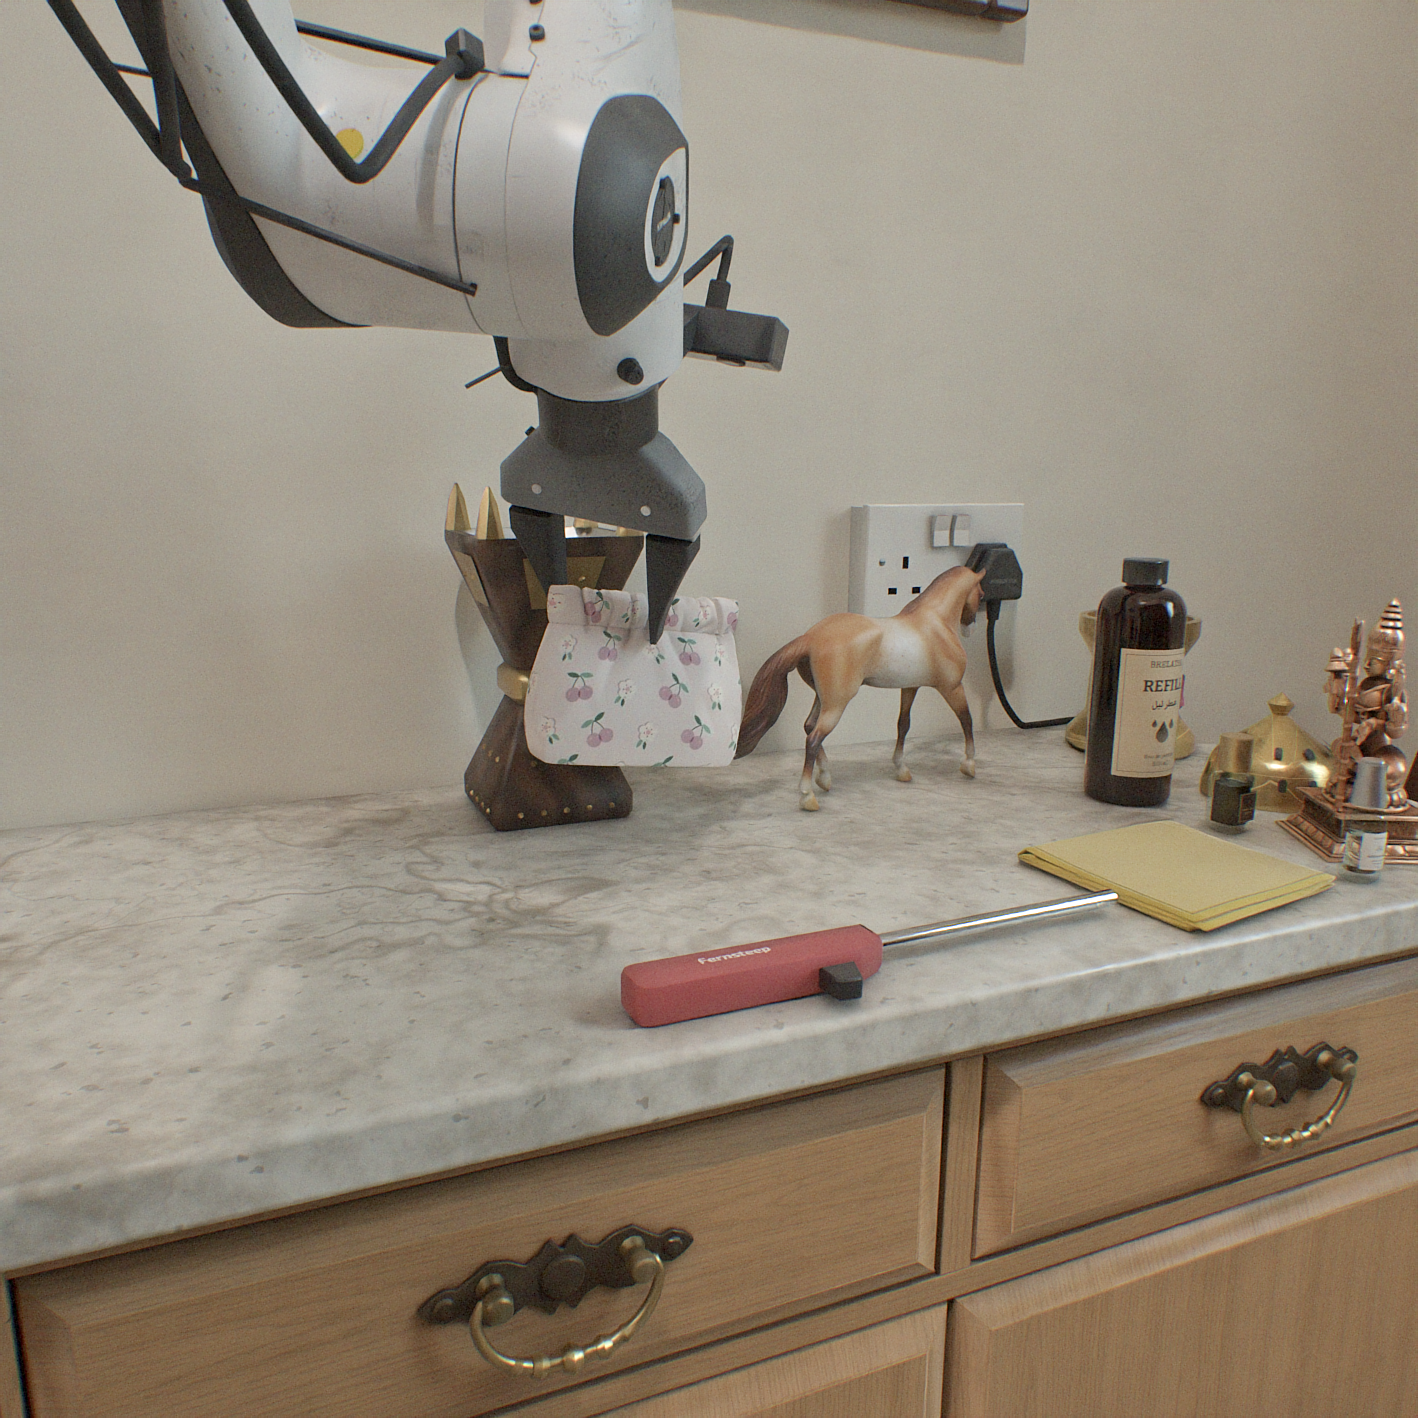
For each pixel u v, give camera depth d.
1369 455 1.161
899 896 0.638
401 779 0.839
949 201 0.922
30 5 0.667
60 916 0.601
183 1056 0.464
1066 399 1.003
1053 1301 0.608
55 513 0.721
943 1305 0.586
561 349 0.553
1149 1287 0.634
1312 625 1.176
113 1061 0.459
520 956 0.558
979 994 0.527
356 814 0.773
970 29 0.900
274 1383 0.443
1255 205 1.043
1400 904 0.636
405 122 0.399
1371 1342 0.729
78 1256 0.412
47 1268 0.408
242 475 0.759
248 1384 0.439
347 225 0.437
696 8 0.815
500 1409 0.497
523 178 0.422
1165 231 1.010
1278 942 0.599
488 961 0.552
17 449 0.706
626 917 0.606
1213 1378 0.672
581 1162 0.484
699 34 0.819
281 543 0.776
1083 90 0.950
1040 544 1.022
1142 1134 0.608
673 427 0.868
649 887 0.648
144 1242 0.420
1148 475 1.055
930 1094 0.549
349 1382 0.455
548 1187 0.477
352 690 0.813
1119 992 0.561
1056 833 0.747
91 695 0.749
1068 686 1.066
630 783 0.851
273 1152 0.411
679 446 0.873
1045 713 1.062
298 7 0.720
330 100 0.433
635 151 0.434
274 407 0.758
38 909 0.610
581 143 0.421
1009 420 0.984
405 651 0.822
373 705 0.821
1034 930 0.594
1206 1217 0.655
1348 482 1.156
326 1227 0.445
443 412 0.801
